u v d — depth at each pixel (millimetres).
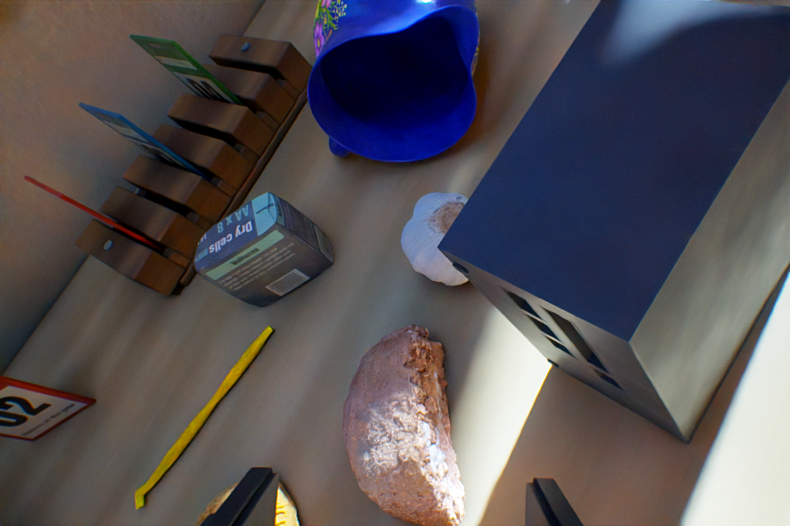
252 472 155
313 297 364
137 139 415
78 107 474
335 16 315
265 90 429
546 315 170
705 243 152
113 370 421
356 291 349
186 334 403
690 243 144
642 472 238
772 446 222
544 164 172
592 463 247
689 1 174
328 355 338
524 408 271
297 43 504
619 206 155
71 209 490
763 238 196
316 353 342
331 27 316
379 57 410
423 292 326
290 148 443
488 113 364
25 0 432
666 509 229
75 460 396
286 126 451
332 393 324
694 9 172
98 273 485
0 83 433
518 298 182
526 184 172
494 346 291
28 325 491
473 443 275
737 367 239
